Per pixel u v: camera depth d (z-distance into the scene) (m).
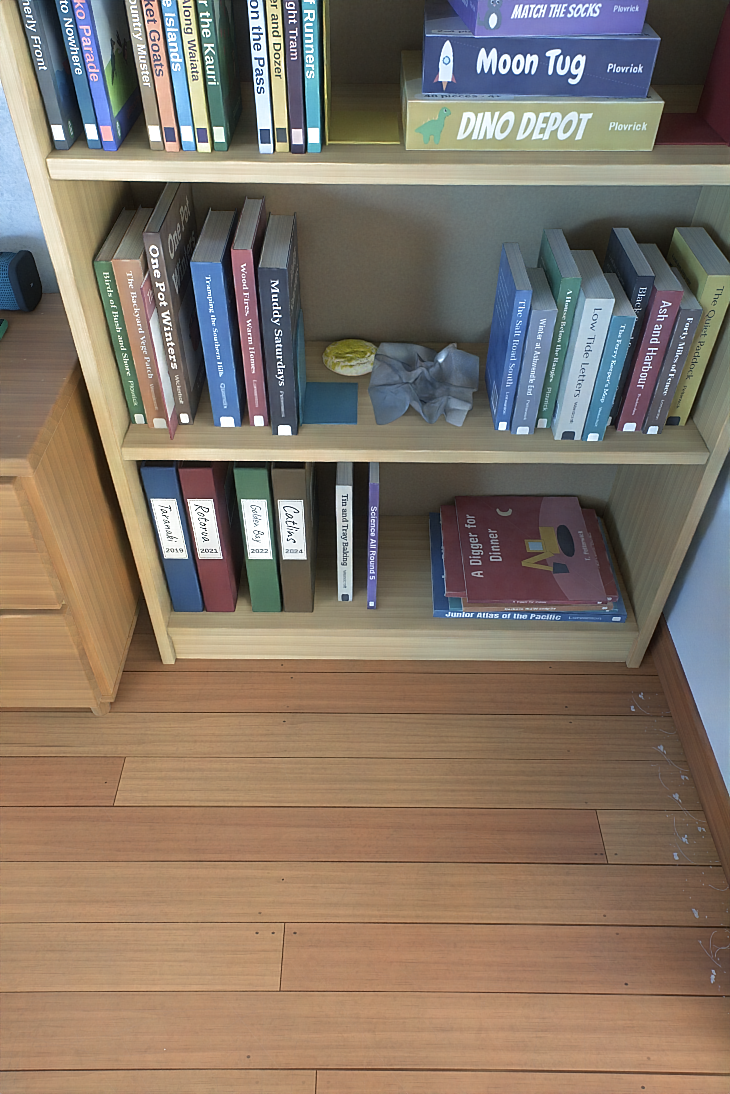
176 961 1.000
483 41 0.756
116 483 1.056
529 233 1.103
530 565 1.301
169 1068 0.919
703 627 1.179
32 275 1.062
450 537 1.358
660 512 1.191
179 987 0.979
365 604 1.310
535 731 1.243
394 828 1.126
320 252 1.122
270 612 1.296
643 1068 0.924
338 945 1.014
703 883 1.076
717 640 1.133
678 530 1.124
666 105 0.916
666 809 1.152
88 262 0.901
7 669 1.078
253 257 0.904
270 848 1.104
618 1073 0.920
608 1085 0.912
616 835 1.123
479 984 0.984
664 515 1.175
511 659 1.338
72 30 0.728
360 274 1.144
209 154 0.792
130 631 1.246
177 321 0.966
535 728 1.246
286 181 0.790
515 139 0.799
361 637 1.298
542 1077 0.916
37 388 0.937
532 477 1.405
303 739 1.228
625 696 1.292
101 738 1.227
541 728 1.247
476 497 1.423
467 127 0.791
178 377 1.007
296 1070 0.918
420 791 1.167
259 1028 0.948
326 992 0.976
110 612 1.145
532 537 1.349
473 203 1.074
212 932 1.024
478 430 1.055
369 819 1.135
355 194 1.066
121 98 0.807
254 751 1.213
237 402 1.029
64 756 1.205
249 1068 0.919
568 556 1.317
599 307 0.911
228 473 1.218
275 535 1.192
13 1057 0.927
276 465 1.101
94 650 1.083
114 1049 0.932
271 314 0.923
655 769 1.198
